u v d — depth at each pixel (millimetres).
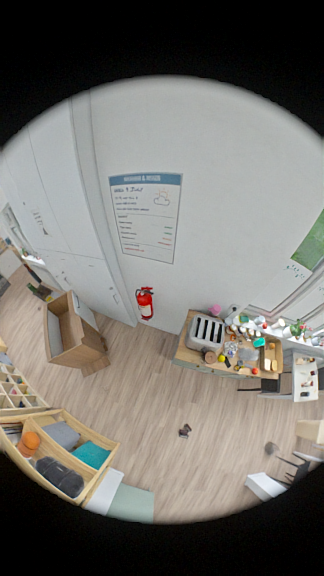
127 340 1809
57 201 458
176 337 1885
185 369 1606
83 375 1293
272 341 981
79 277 1171
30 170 249
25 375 1152
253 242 512
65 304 1382
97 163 365
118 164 372
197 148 265
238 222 469
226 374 1226
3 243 1902
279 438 780
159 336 1881
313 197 199
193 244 661
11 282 2383
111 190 496
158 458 831
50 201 458
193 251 698
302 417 874
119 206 575
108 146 289
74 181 357
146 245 765
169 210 536
